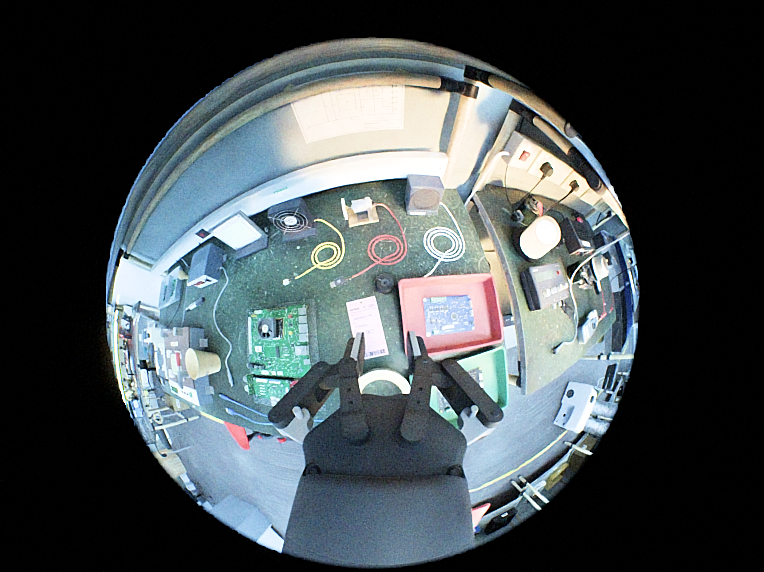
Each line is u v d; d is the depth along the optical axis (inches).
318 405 4.09
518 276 12.44
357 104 6.88
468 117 6.35
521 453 28.98
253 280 14.06
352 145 11.01
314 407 3.92
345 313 12.87
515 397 34.71
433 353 10.59
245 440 24.30
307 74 3.33
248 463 34.34
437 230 13.60
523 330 11.51
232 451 35.33
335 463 2.12
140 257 9.77
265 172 11.40
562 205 13.92
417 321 12.25
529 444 29.33
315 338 12.66
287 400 3.38
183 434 35.56
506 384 9.63
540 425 30.46
